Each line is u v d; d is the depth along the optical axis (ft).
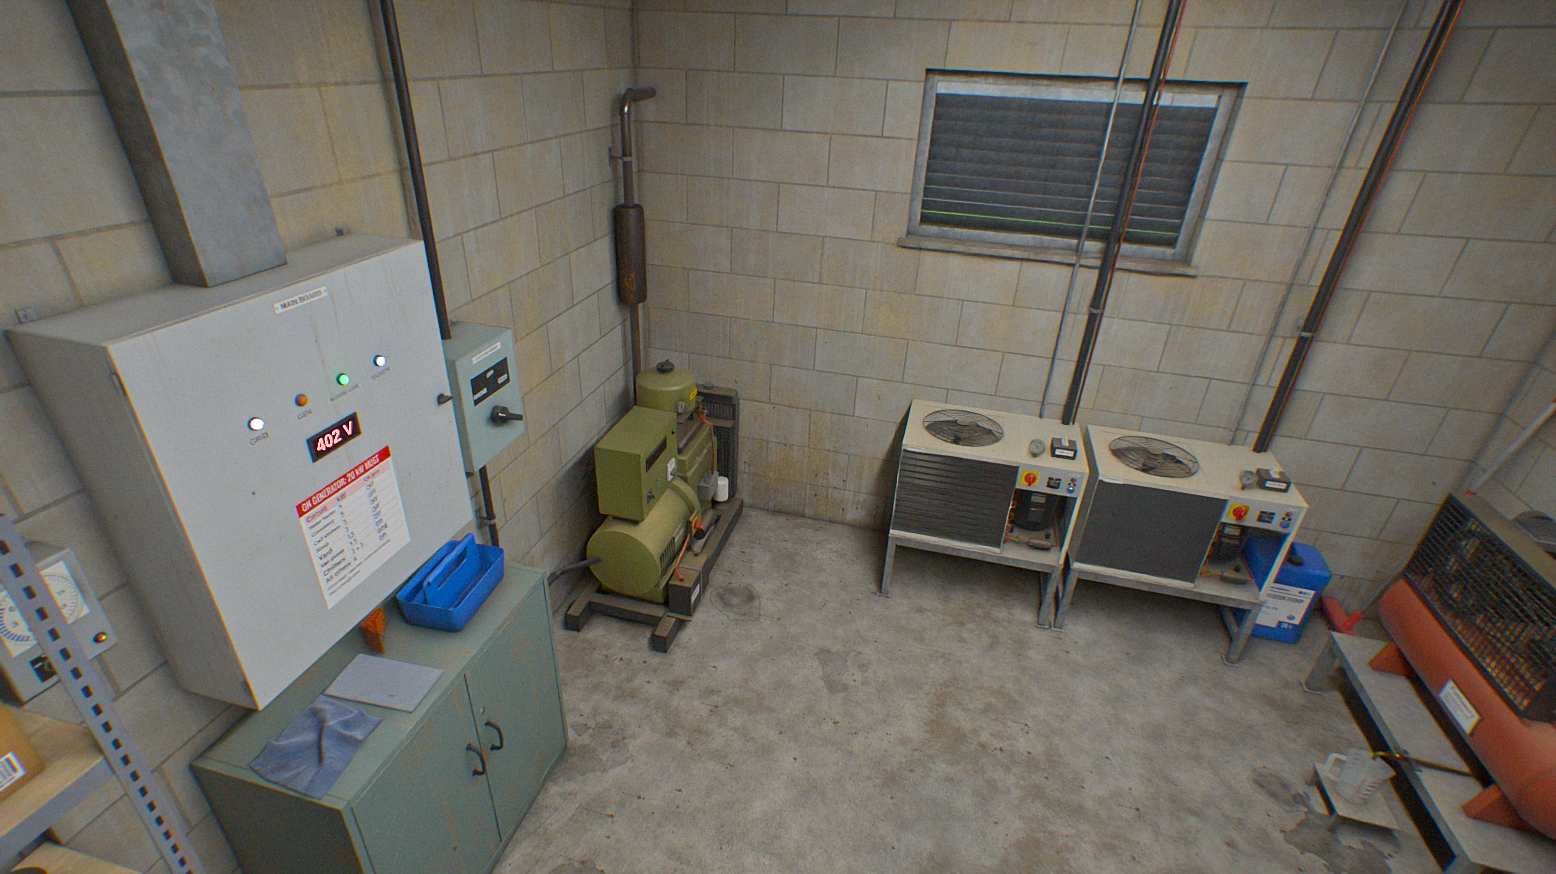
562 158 9.506
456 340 7.548
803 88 10.515
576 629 10.995
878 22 9.889
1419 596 8.936
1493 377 9.848
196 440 4.590
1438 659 8.337
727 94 10.830
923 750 9.361
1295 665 10.874
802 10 10.069
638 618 10.999
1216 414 11.004
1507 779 7.261
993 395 11.813
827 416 12.788
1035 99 10.097
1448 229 9.254
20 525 4.414
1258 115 9.231
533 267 9.265
